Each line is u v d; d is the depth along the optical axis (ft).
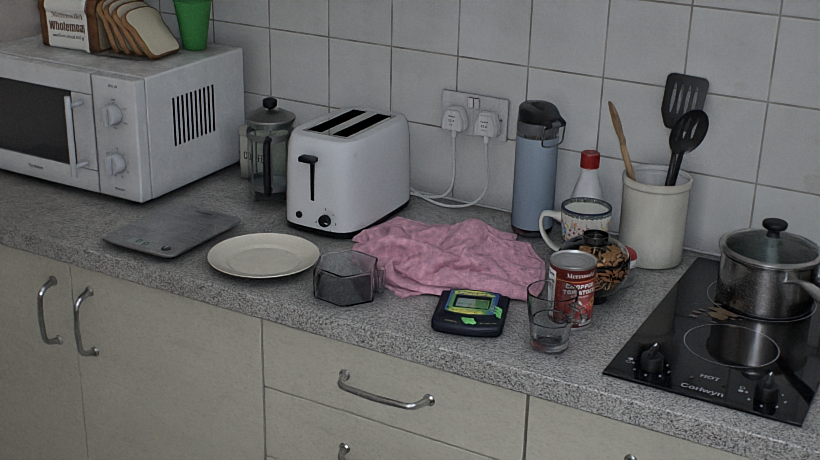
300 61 8.095
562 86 7.182
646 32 6.810
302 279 6.569
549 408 5.722
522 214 7.156
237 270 6.622
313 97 8.138
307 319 6.212
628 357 5.738
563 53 7.109
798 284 5.958
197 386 6.916
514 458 5.926
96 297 7.106
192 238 6.945
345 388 6.156
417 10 7.512
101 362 7.277
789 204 6.718
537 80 7.252
